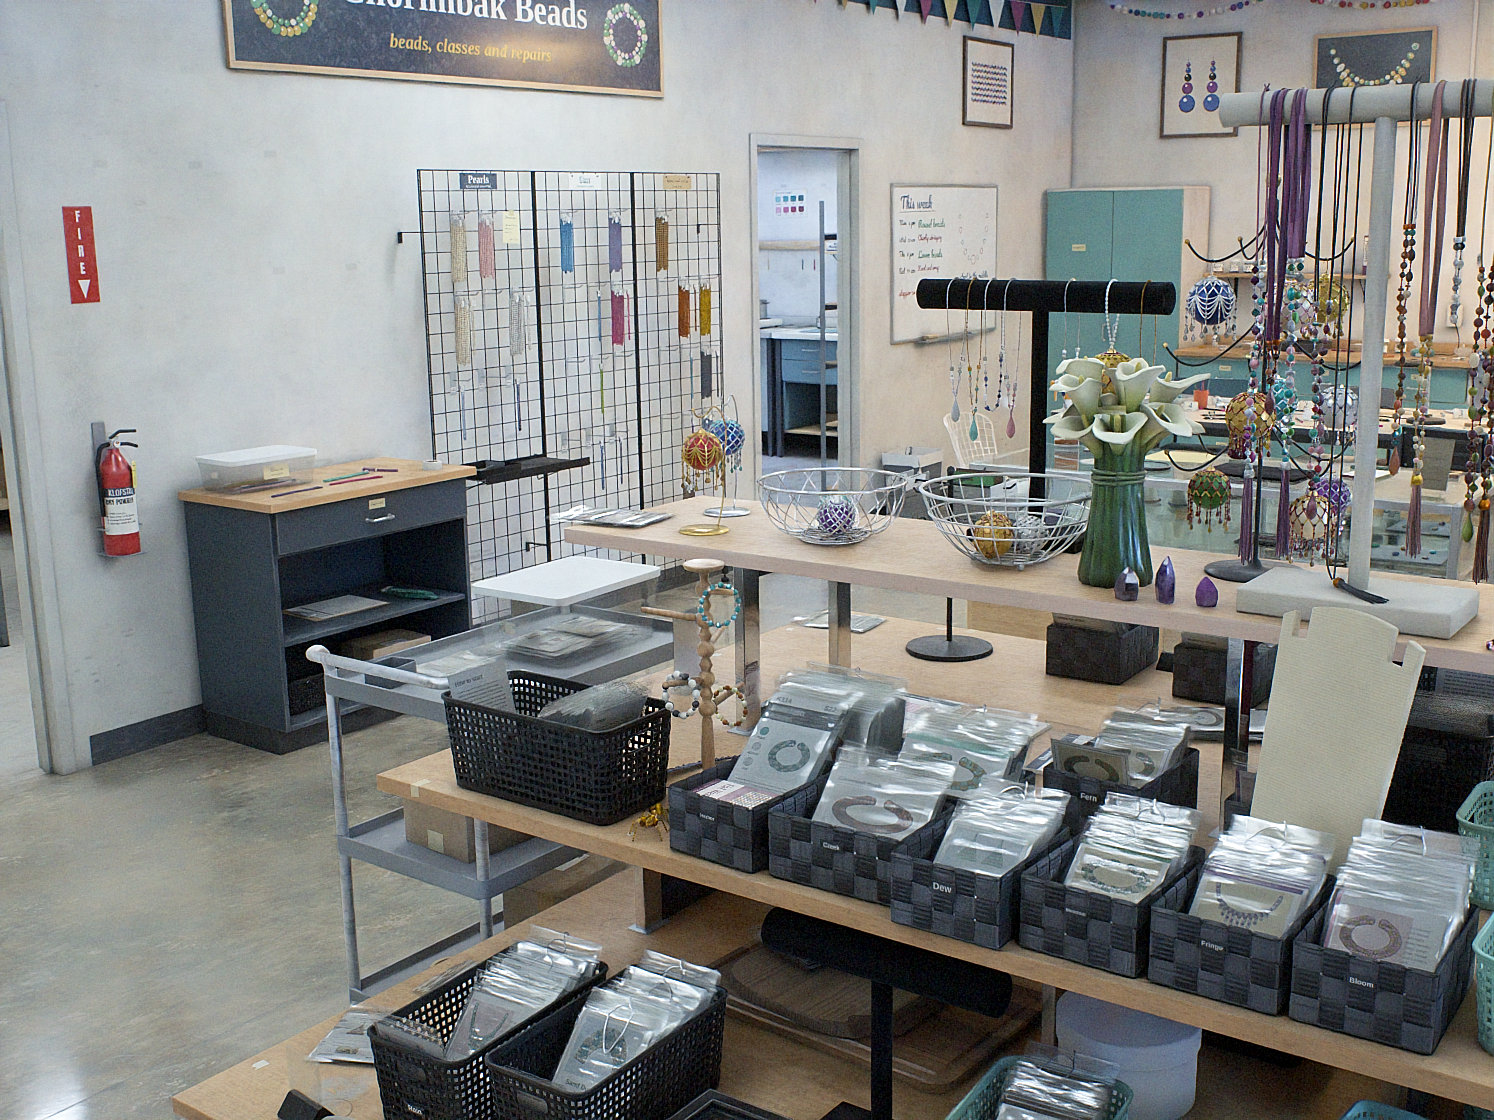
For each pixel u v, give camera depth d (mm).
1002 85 9669
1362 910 1774
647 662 3364
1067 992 2338
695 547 2698
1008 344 10133
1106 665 2994
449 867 3168
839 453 8928
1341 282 2089
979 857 2032
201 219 5385
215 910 4157
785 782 2266
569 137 6759
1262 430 2266
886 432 9071
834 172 11656
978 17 9382
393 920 4084
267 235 5604
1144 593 2315
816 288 11928
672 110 7273
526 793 2420
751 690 2749
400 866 3179
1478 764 2254
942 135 9201
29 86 4850
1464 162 1976
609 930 2856
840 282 8724
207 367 5470
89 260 5073
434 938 3978
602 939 2821
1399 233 9433
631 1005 2243
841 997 2509
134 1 5095
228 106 5418
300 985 3741
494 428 6599
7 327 4904
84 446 5135
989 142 9651
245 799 4956
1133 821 2003
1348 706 1935
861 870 2067
